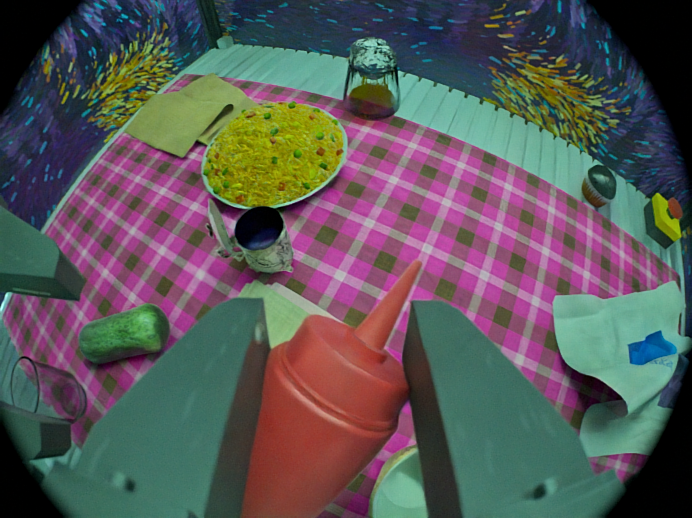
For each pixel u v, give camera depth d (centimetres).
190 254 39.9
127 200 45.0
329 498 9.6
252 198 38.9
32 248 8.4
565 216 39.4
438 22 41.3
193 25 56.0
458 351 8.2
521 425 5.9
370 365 9.8
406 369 10.5
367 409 9.0
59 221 45.2
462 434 5.9
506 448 5.4
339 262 38.2
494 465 5.1
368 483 27.9
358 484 27.9
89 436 5.2
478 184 42.1
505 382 7.1
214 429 6.0
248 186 38.8
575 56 31.8
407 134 46.6
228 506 5.5
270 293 36.0
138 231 42.2
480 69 45.4
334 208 41.4
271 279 37.8
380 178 43.1
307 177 38.9
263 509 9.0
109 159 50.3
